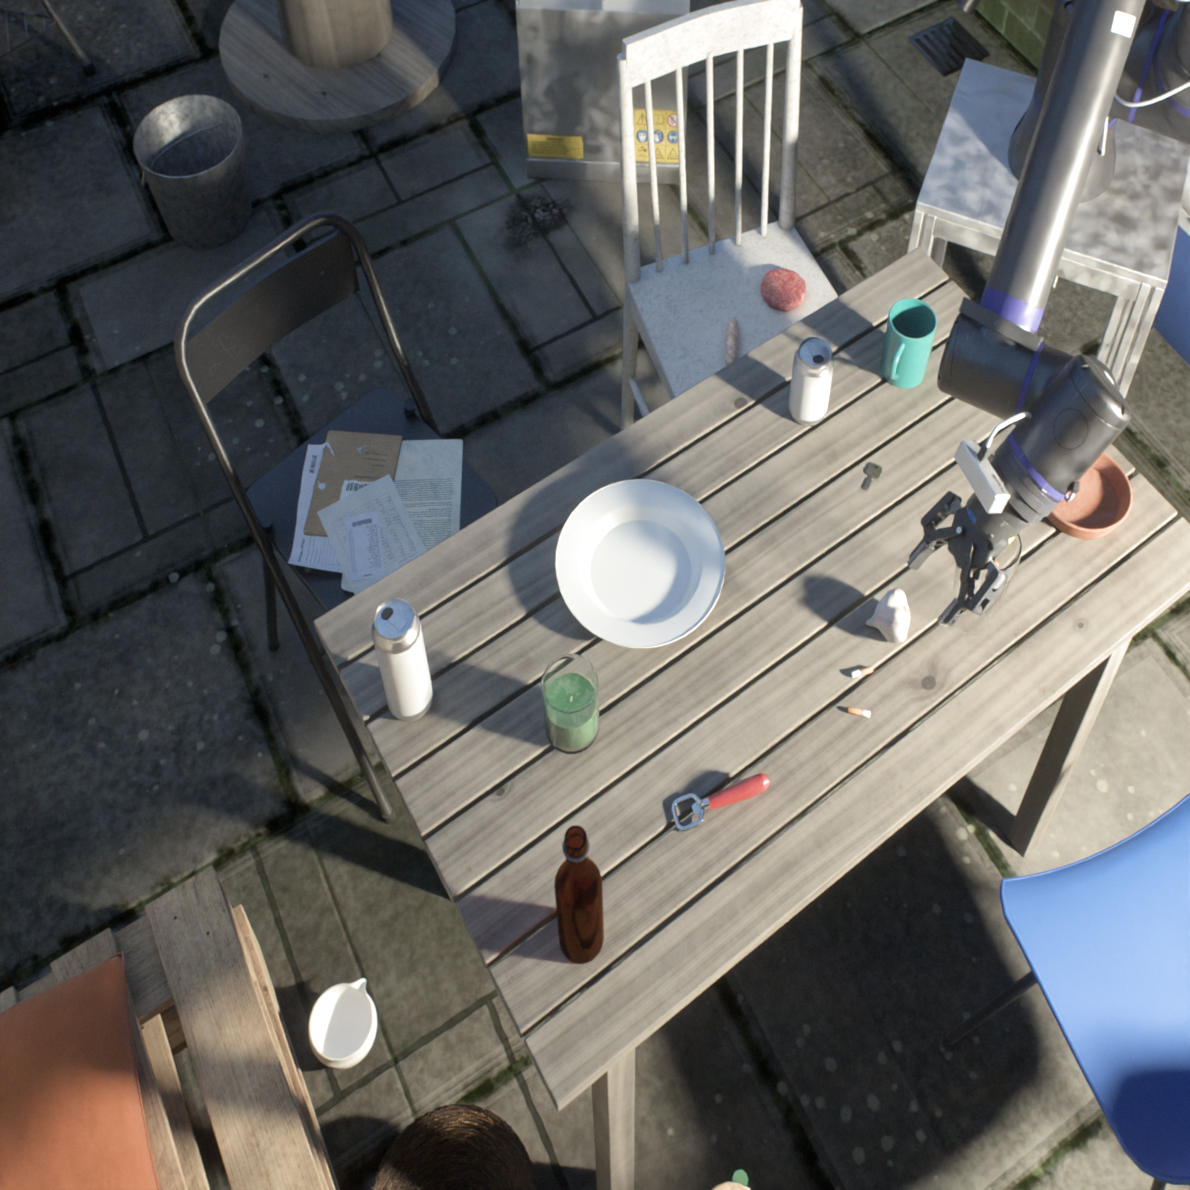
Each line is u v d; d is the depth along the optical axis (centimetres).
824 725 179.7
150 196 347.0
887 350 210.0
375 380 312.9
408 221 342.6
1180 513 294.0
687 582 191.4
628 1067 173.5
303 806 254.1
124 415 306.1
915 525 198.1
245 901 243.4
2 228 339.2
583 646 186.4
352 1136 221.5
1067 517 198.1
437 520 231.8
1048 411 162.6
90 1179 178.2
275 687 267.7
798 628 188.0
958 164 240.1
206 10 390.1
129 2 391.7
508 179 352.5
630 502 197.3
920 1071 228.3
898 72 378.2
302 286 228.7
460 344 319.5
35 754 259.0
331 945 239.1
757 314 260.0
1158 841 201.2
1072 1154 221.4
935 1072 228.2
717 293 263.0
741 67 248.4
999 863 249.4
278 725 263.0
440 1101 224.7
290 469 237.8
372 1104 224.3
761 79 376.5
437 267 333.7
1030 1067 228.9
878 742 178.3
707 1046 230.1
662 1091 226.0
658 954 162.3
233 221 334.6
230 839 249.8
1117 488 200.6
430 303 326.8
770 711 180.7
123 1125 183.9
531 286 330.4
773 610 189.6
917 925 242.3
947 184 237.1
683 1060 228.8
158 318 322.8
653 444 206.0
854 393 212.2
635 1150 220.8
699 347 255.1
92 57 377.4
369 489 234.7
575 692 175.6
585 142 343.4
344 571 224.9
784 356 216.4
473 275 332.3
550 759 176.4
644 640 183.9
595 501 196.9
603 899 166.0
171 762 258.4
